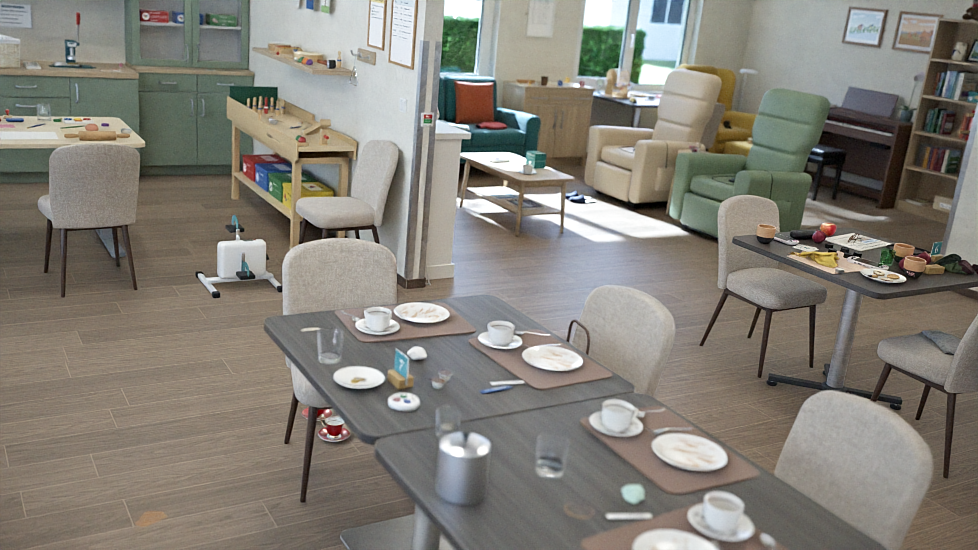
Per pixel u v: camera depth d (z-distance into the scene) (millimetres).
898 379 5193
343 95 6519
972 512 3885
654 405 2784
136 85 7597
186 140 8069
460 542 2032
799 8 10785
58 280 5475
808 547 2141
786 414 4621
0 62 7138
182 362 4561
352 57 6335
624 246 7298
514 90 9783
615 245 7302
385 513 3473
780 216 7485
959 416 4794
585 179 9026
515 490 2255
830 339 5706
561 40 10162
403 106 5701
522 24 9865
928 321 6209
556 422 2619
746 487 2372
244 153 8351
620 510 2214
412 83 5599
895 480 2529
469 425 2554
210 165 8306
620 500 2256
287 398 4293
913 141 9369
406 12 5578
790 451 2831
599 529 2129
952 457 4346
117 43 7994
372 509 3490
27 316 4932
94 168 5078
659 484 2338
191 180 8055
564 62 10266
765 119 7939
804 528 2215
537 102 9730
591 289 6207
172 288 5517
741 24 11353
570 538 2084
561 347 3142
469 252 6765
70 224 5177
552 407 2707
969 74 8923
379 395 2680
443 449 2159
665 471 2403
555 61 10205
